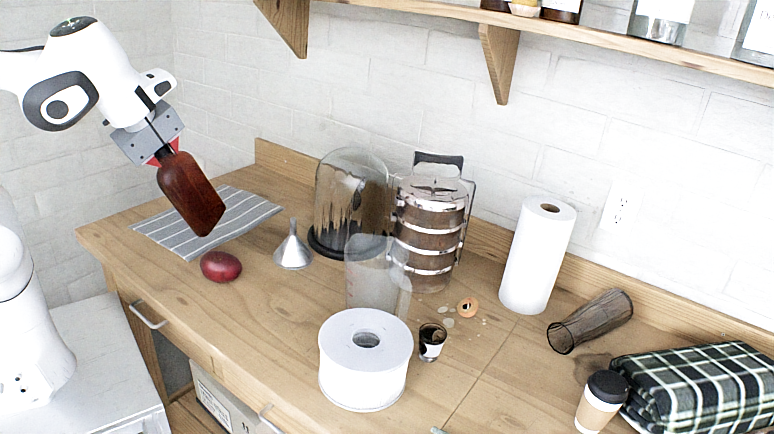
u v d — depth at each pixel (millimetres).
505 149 1035
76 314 930
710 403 629
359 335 757
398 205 912
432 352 789
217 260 911
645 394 653
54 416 700
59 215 1477
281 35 1173
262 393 738
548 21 702
